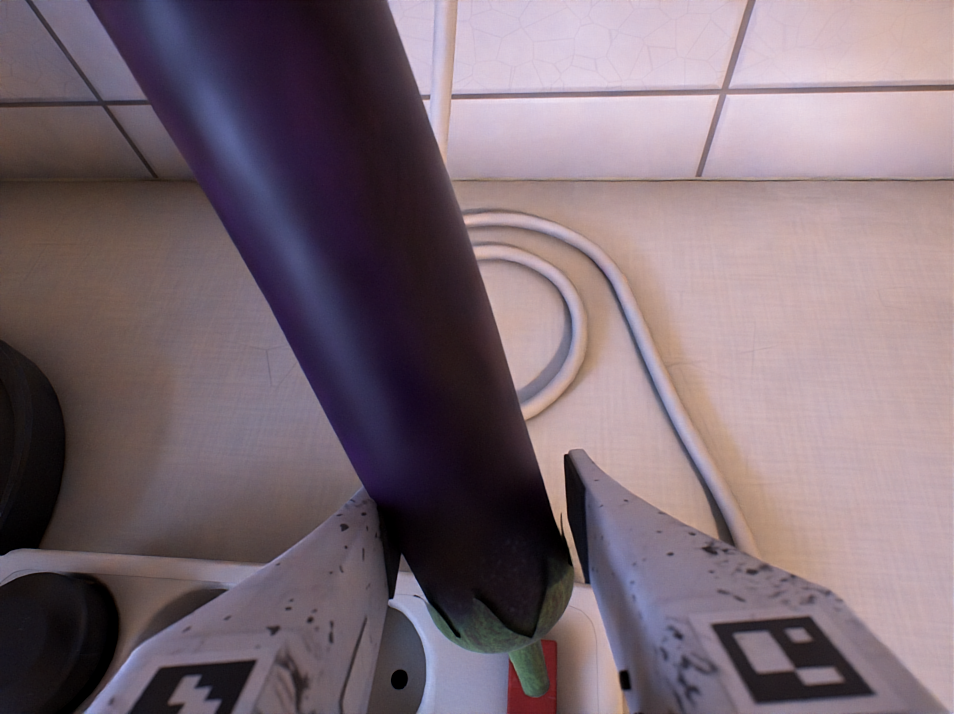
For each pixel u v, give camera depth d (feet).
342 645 0.269
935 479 0.717
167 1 0.278
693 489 0.736
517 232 0.978
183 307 0.958
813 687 0.190
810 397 0.785
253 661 0.224
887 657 0.202
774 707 0.185
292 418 0.836
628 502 0.338
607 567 0.316
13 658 0.527
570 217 0.984
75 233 1.068
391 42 0.319
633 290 0.898
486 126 0.957
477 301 0.354
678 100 0.885
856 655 0.202
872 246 0.901
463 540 0.357
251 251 0.330
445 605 0.381
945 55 0.792
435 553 0.364
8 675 0.520
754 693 0.190
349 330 0.325
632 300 0.862
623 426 0.787
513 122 0.946
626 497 0.346
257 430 0.831
